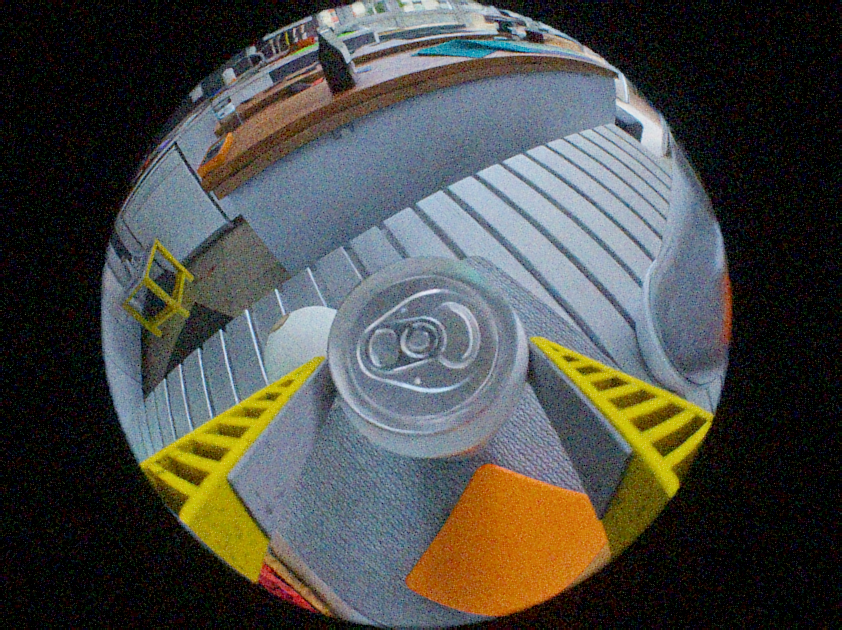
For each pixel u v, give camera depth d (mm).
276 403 68
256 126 551
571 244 290
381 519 202
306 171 634
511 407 85
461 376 83
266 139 495
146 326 1304
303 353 193
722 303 82
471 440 82
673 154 100
